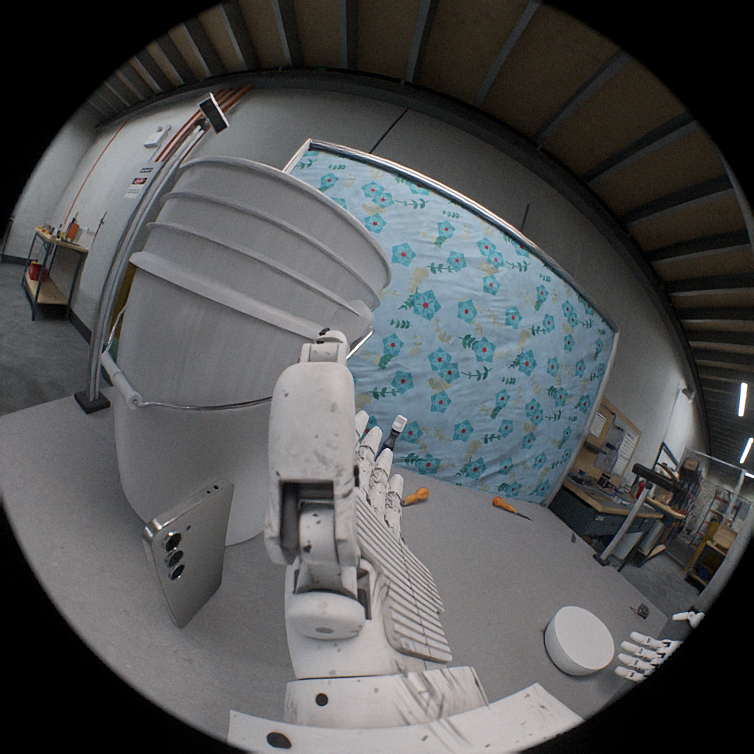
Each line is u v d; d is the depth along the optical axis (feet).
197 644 0.206
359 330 0.714
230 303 0.406
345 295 0.621
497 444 2.244
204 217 0.357
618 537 1.182
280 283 0.476
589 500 2.743
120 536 0.333
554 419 2.296
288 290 0.494
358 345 0.688
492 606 0.742
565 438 2.355
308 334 0.541
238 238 0.396
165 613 0.232
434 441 2.165
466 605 0.742
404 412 2.102
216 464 0.520
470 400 2.152
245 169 0.349
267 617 0.435
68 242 2.174
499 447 2.251
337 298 0.584
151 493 0.446
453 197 1.882
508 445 2.261
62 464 0.287
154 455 0.432
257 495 0.668
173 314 0.388
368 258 0.621
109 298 0.632
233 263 0.409
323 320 0.599
